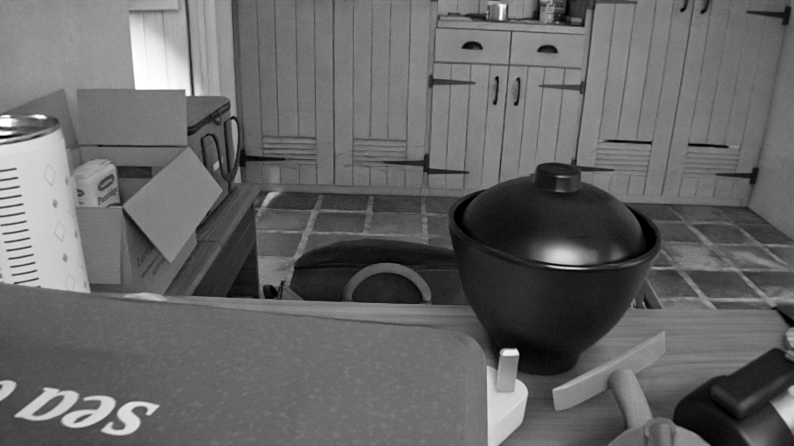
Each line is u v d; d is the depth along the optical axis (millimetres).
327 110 2975
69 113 1323
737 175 3075
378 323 184
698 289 2285
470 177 3095
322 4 2791
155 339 170
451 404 149
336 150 3048
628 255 282
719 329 370
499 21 2867
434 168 3079
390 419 143
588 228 279
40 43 1301
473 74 2906
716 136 3003
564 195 294
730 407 207
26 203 251
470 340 178
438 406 148
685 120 2975
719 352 346
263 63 2892
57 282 270
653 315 385
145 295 309
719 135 3000
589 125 2991
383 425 141
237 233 1708
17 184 246
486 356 340
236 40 2869
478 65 2890
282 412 144
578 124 3007
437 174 3090
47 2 1315
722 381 215
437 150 3044
